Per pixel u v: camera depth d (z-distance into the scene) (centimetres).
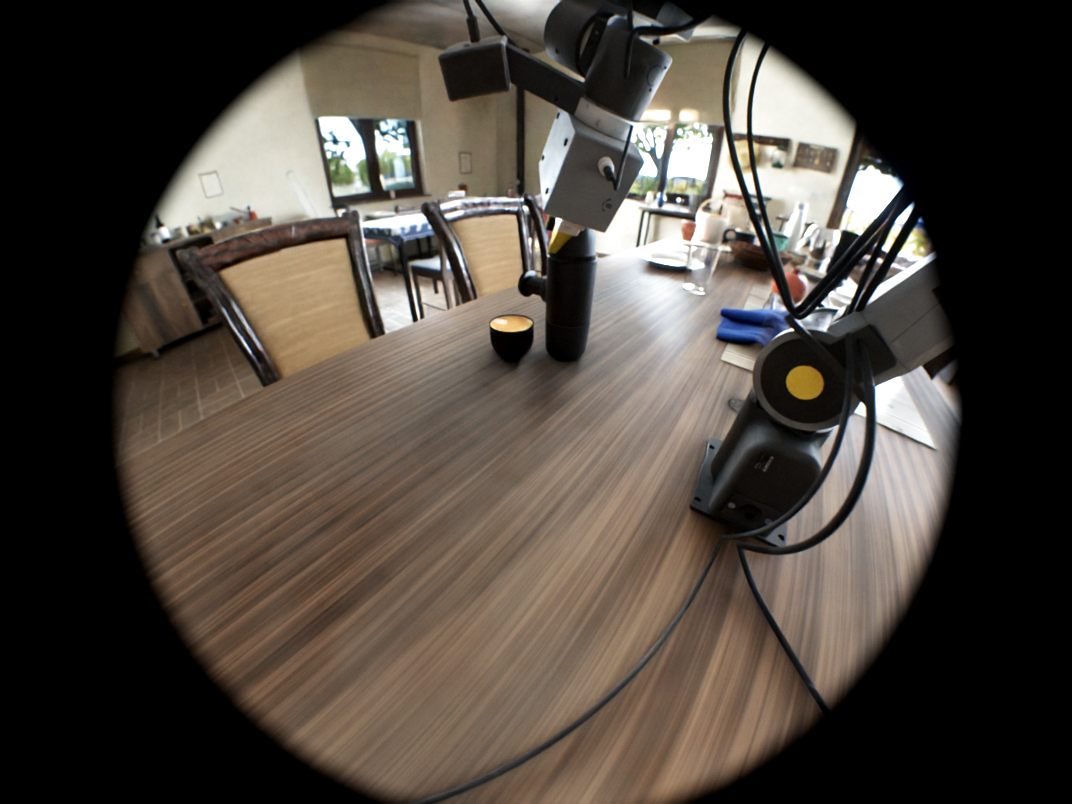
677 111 278.0
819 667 13.1
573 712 12.9
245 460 25.4
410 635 15.7
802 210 105.9
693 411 32.5
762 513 19.0
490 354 41.7
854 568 17.6
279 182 253.7
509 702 13.3
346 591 17.3
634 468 26.1
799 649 14.2
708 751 10.9
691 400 34.1
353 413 31.4
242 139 208.6
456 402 33.2
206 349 209.9
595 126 20.5
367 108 280.2
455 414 31.6
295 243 66.1
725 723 11.8
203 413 144.0
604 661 14.9
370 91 272.2
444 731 12.0
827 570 17.8
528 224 459.1
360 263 77.8
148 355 207.0
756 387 17.7
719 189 298.1
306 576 17.7
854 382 12.8
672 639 15.6
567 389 35.4
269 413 31.0
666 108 282.6
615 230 400.4
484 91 17.8
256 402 32.6
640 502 23.4
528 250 116.2
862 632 14.1
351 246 75.3
